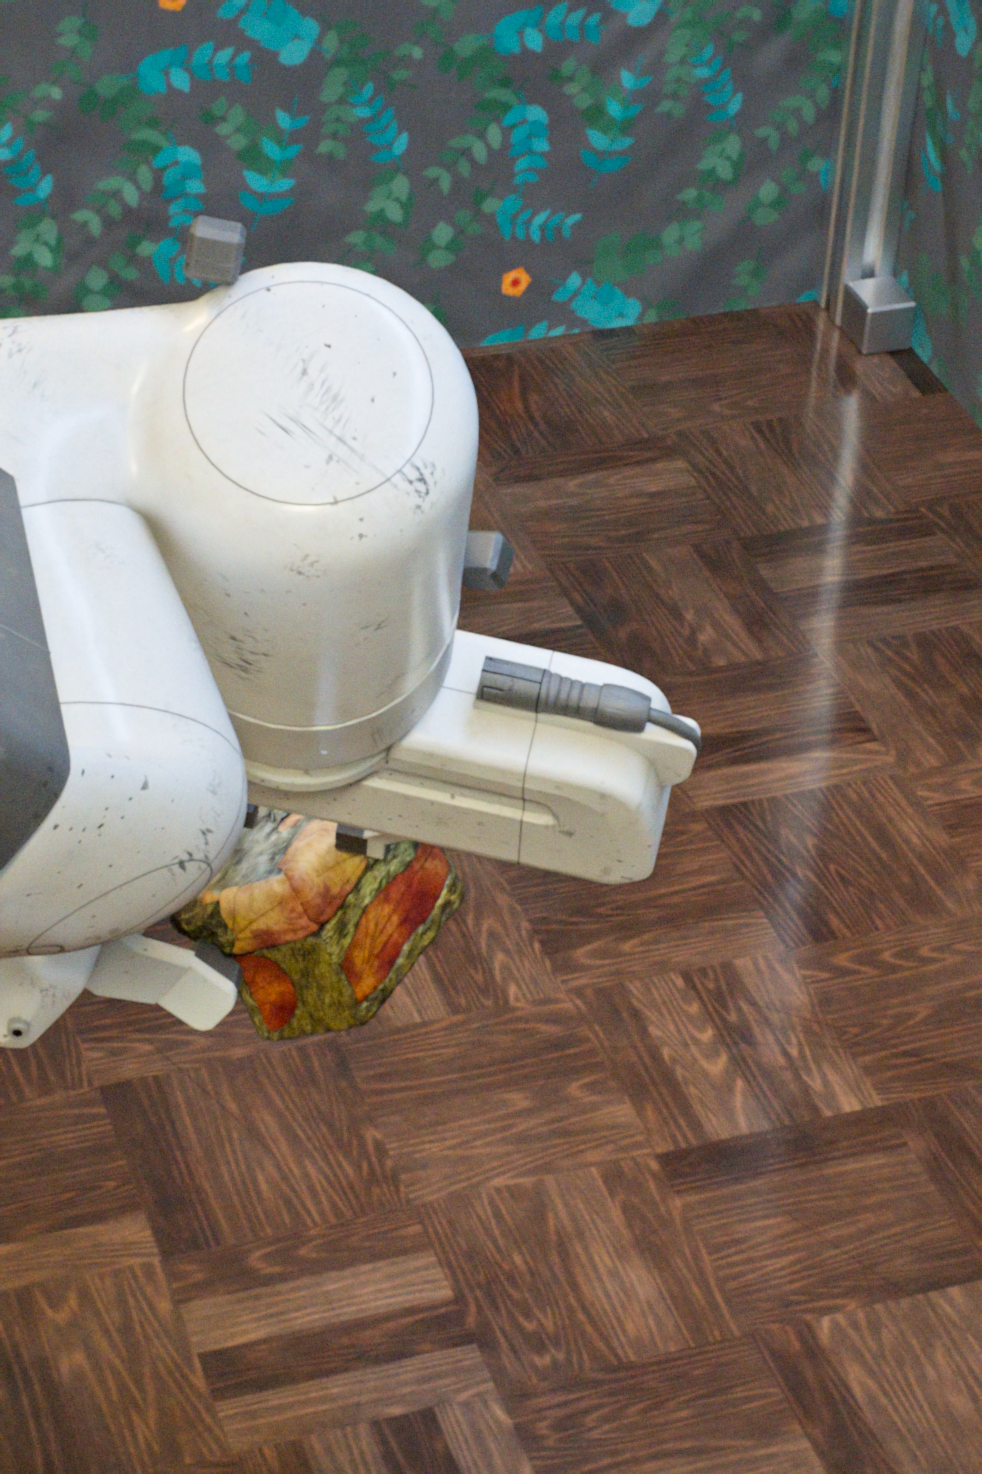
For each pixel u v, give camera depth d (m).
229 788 0.717
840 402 1.674
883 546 1.573
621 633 1.509
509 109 1.628
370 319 0.739
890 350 1.713
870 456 1.635
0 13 1.513
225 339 0.735
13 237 1.580
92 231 1.592
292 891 0.978
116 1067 1.270
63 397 0.731
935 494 1.611
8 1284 1.180
